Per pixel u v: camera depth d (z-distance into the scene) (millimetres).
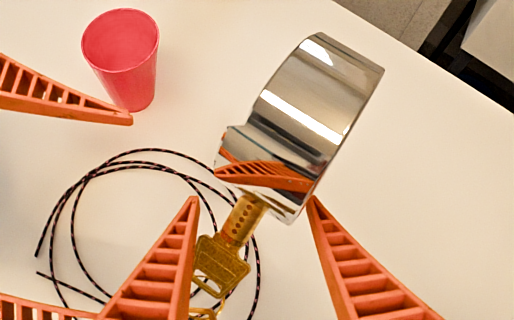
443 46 1451
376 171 390
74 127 301
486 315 310
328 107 113
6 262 190
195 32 428
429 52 1621
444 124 462
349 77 121
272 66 435
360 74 124
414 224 362
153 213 285
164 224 283
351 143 403
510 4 742
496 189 421
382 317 83
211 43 426
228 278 127
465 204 395
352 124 112
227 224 130
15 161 251
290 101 112
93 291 217
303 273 297
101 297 217
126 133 322
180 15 436
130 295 79
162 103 357
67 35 359
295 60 119
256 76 419
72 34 362
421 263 335
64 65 335
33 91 121
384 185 382
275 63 439
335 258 115
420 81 497
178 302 79
